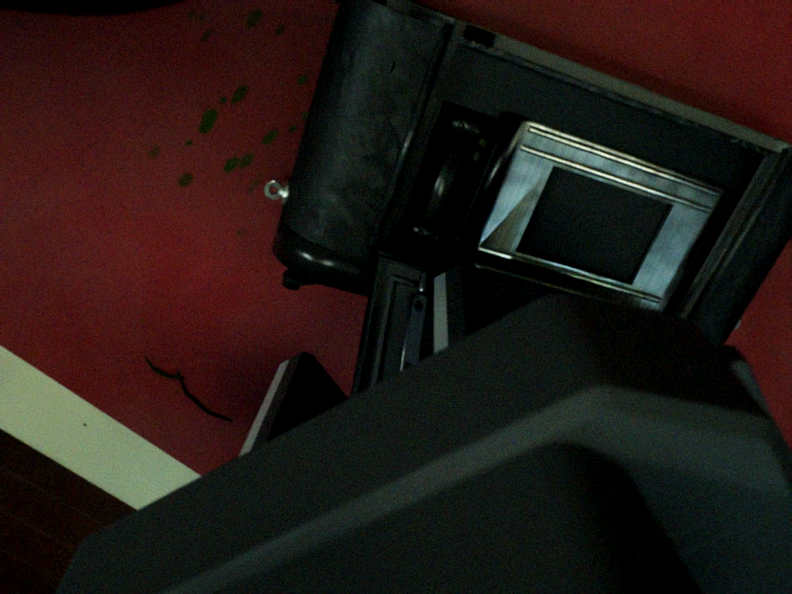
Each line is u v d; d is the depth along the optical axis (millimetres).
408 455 82
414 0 177
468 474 76
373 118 153
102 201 192
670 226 178
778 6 188
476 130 160
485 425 78
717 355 86
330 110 156
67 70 176
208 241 201
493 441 76
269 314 214
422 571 69
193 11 173
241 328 215
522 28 183
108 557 104
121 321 210
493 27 182
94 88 179
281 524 85
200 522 97
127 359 216
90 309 207
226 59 179
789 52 194
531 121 161
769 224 176
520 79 158
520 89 159
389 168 158
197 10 173
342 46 151
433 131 170
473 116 162
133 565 98
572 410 73
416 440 83
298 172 167
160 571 93
